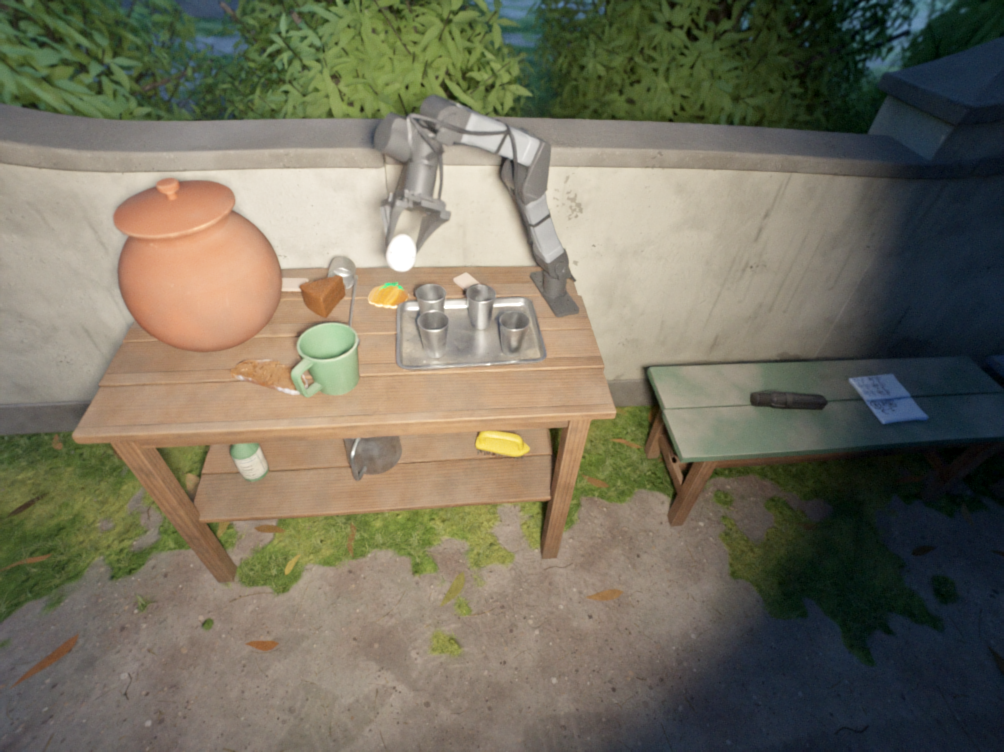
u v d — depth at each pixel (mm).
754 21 2915
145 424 1079
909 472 2065
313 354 1166
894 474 2069
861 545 1840
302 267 1589
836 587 1726
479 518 1827
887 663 1564
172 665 1440
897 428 1642
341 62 2081
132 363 1195
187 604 1558
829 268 1818
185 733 1337
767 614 1653
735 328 1975
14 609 1533
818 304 1935
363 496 1493
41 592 1561
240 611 1558
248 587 1607
